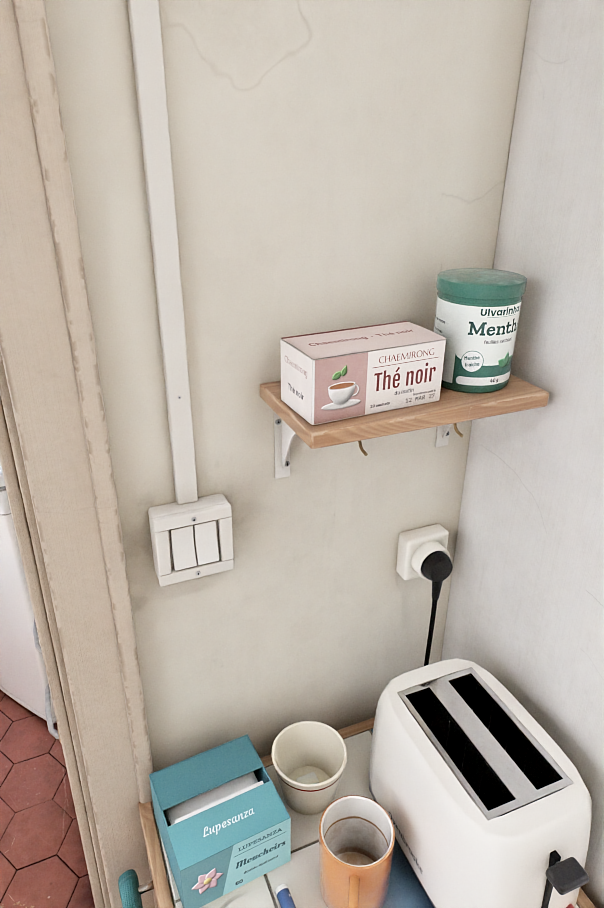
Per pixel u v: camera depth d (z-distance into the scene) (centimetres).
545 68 61.6
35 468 60.4
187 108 54.5
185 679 80.4
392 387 60.0
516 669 81.3
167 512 67.3
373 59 58.7
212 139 56.2
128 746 79.1
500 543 79.8
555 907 66.6
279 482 73.7
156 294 59.5
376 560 84.7
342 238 64.5
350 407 58.9
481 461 80.5
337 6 55.8
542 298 66.6
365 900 69.4
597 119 57.3
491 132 66.1
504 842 61.0
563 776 66.5
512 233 69.0
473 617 88.1
